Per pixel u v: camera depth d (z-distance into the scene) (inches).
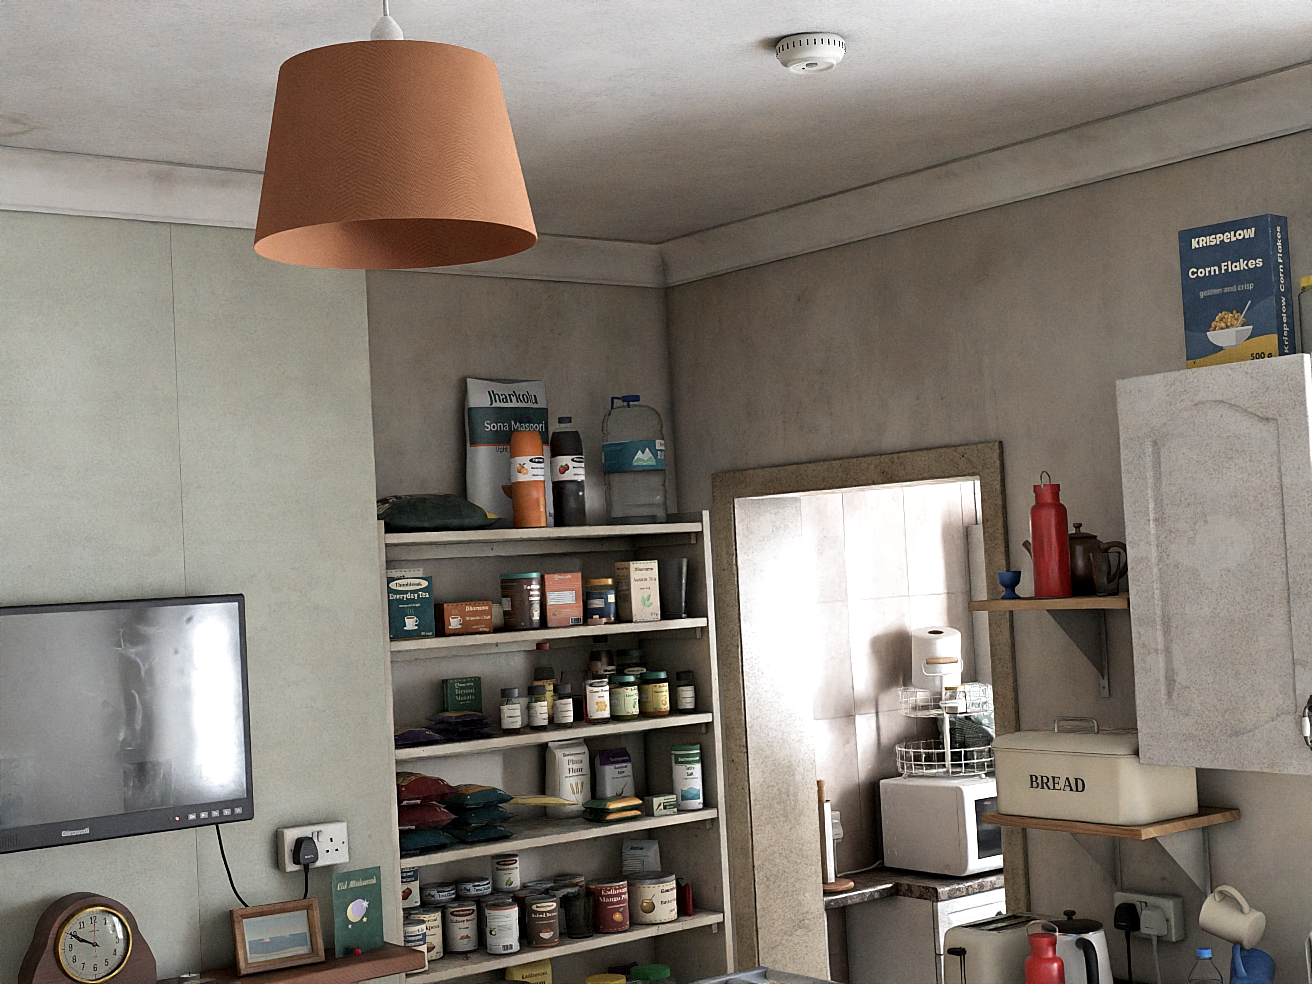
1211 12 118.31
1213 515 128.60
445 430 178.87
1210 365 136.11
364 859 155.07
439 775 175.94
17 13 105.68
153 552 145.41
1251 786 141.02
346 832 152.54
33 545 139.60
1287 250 133.91
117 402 144.40
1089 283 152.40
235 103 127.78
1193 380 129.69
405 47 72.98
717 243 187.74
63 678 136.66
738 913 188.10
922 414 167.56
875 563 213.59
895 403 170.23
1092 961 135.26
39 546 139.88
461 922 168.27
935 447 166.36
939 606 219.68
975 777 206.48
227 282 150.82
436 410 178.39
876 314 171.99
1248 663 126.58
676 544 185.25
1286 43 126.77
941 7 114.09
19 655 134.77
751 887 186.90
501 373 183.32
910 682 215.83
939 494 220.93
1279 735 124.74
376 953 149.04
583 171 155.49
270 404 152.48
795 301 180.76
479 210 72.79
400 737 162.50
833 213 174.37
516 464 172.48
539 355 186.29
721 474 189.06
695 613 184.06
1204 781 144.36
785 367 182.08
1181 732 130.98
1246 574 126.59
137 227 146.36
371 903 150.81
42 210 141.48
